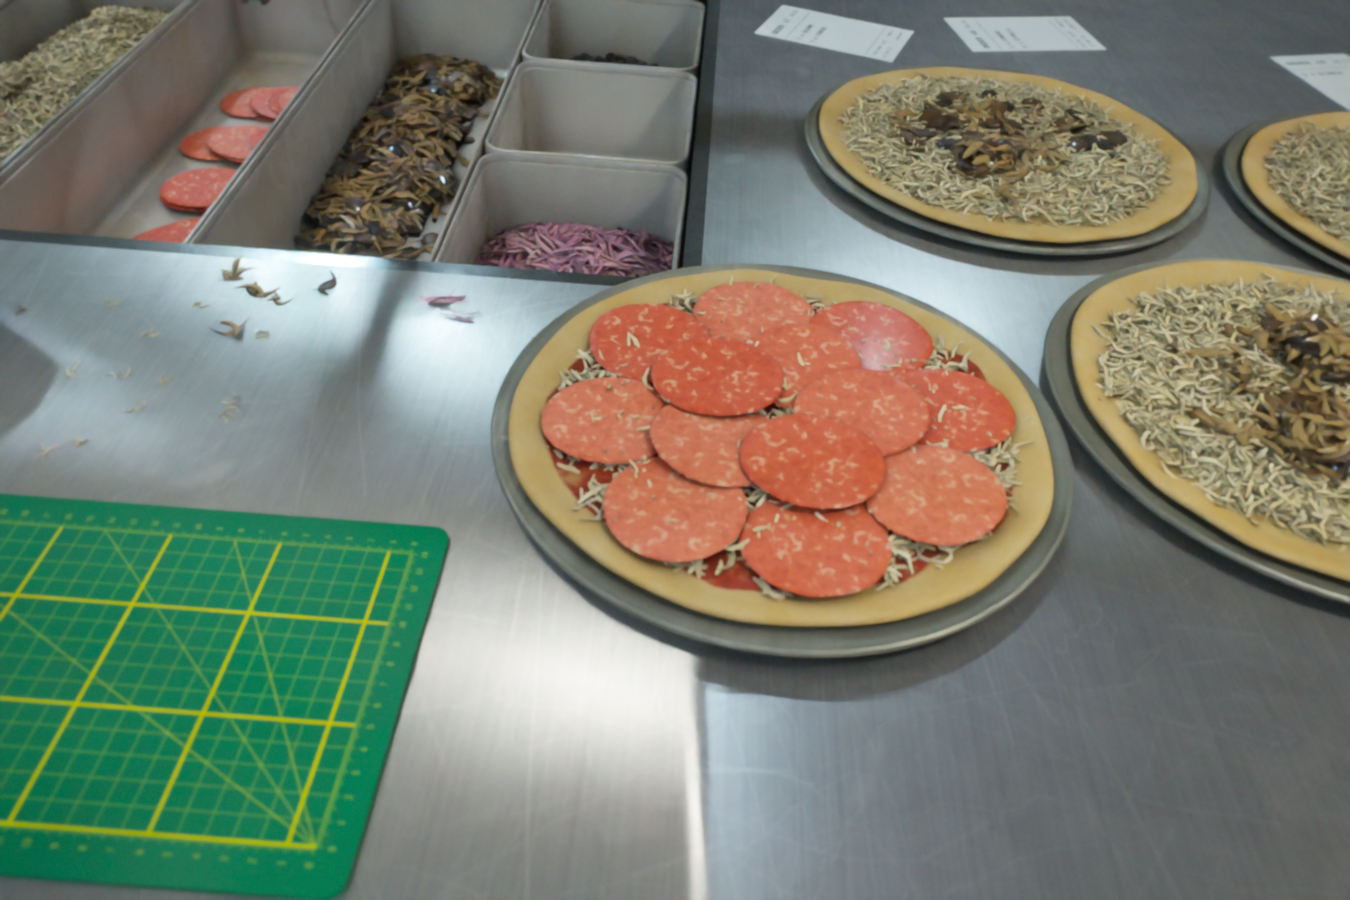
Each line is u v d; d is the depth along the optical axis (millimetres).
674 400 544
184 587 459
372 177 917
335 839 378
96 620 444
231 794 389
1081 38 993
